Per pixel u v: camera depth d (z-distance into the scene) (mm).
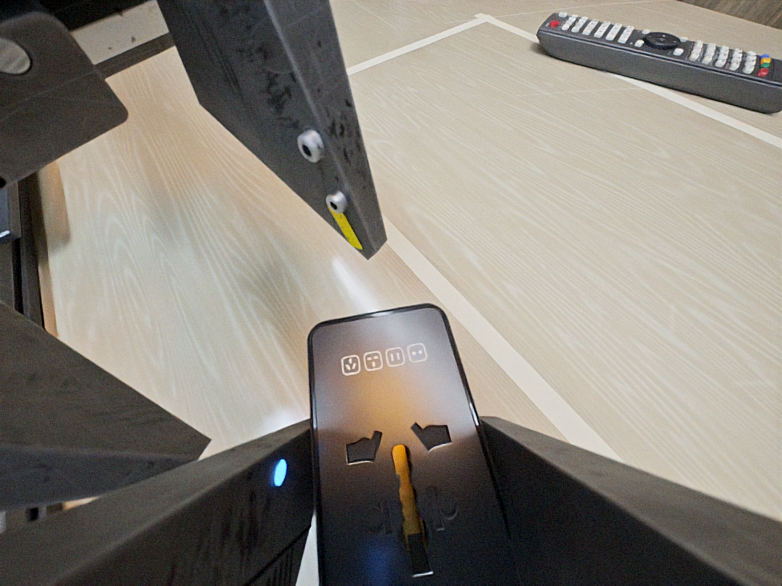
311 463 68
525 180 182
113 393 54
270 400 122
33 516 98
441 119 218
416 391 71
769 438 108
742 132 198
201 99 71
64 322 144
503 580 54
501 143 201
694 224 160
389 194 180
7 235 143
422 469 63
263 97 54
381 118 222
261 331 138
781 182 173
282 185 188
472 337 133
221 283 152
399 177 188
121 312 146
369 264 155
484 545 57
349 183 60
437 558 56
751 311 134
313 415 70
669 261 149
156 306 147
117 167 205
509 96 230
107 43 57
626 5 311
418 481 62
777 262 146
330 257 158
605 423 113
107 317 145
